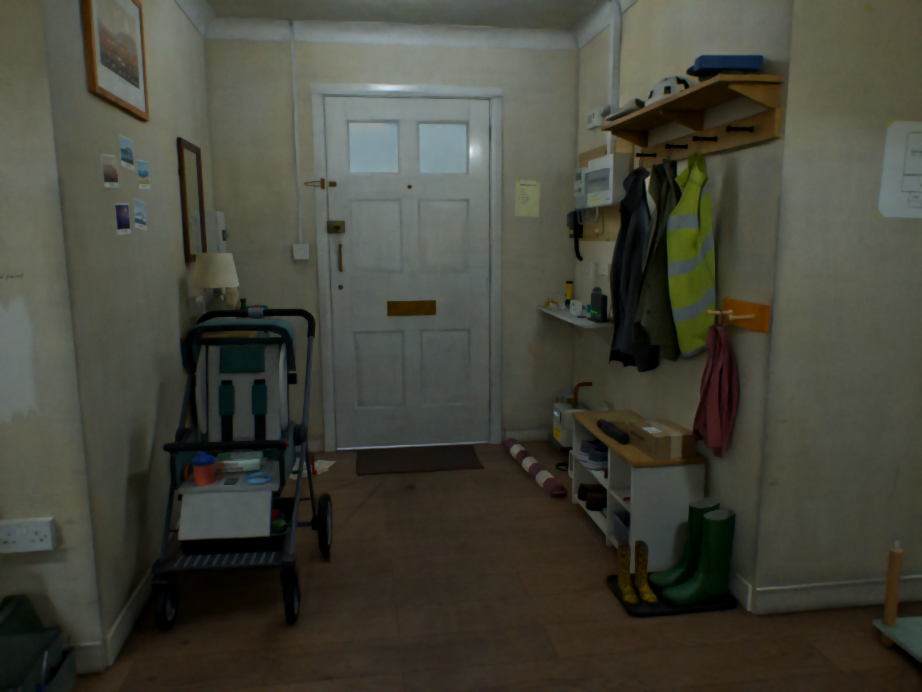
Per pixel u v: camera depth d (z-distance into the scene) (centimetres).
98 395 213.2
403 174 405.6
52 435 199.0
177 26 323.2
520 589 258.2
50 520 200.2
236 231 397.6
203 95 374.9
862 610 242.3
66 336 195.3
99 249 217.5
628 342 305.1
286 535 249.1
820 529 239.3
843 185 220.7
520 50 403.8
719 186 255.0
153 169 278.2
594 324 337.8
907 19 215.0
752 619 237.1
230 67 383.6
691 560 257.1
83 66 208.9
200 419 256.7
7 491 199.6
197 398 254.9
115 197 233.4
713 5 255.6
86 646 208.4
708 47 260.0
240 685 204.0
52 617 207.1
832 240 223.1
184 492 235.0
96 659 209.4
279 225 400.3
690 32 273.5
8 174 186.8
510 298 426.0
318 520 278.7
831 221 222.0
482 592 256.2
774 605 239.7
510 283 424.5
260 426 260.7
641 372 331.0
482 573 270.6
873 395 234.0
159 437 275.7
